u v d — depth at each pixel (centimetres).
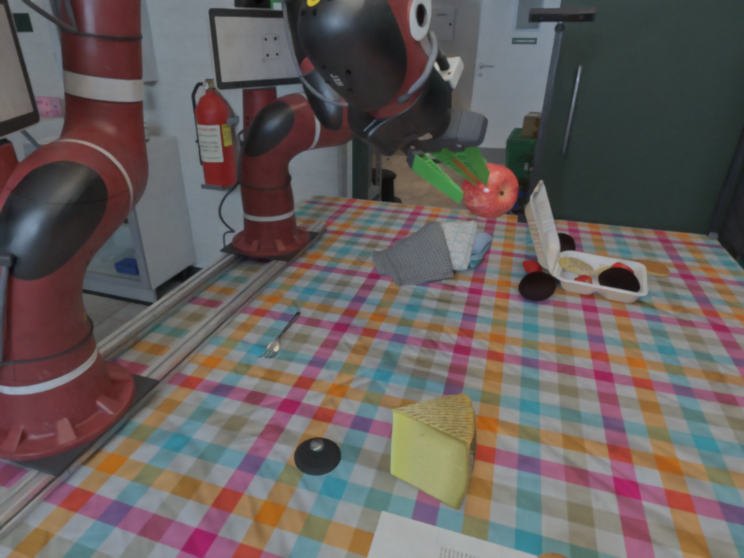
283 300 110.0
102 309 255.2
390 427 74.5
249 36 106.2
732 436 73.0
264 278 113.4
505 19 472.4
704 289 115.1
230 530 59.0
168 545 57.3
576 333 98.1
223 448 70.7
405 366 88.2
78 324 65.3
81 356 67.2
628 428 74.4
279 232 124.7
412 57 44.5
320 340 95.7
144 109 251.6
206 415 76.8
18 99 61.7
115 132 70.3
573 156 189.5
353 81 43.4
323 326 100.2
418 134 52.0
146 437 72.6
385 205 171.1
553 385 83.5
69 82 68.0
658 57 167.6
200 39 225.5
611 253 133.9
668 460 68.8
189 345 88.8
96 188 58.7
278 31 110.5
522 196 361.6
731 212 140.0
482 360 89.9
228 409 78.0
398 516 60.7
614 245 139.0
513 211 350.6
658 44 166.1
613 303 109.0
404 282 116.2
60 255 56.9
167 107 246.7
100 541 57.7
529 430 74.0
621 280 107.5
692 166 178.0
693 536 58.4
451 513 61.2
